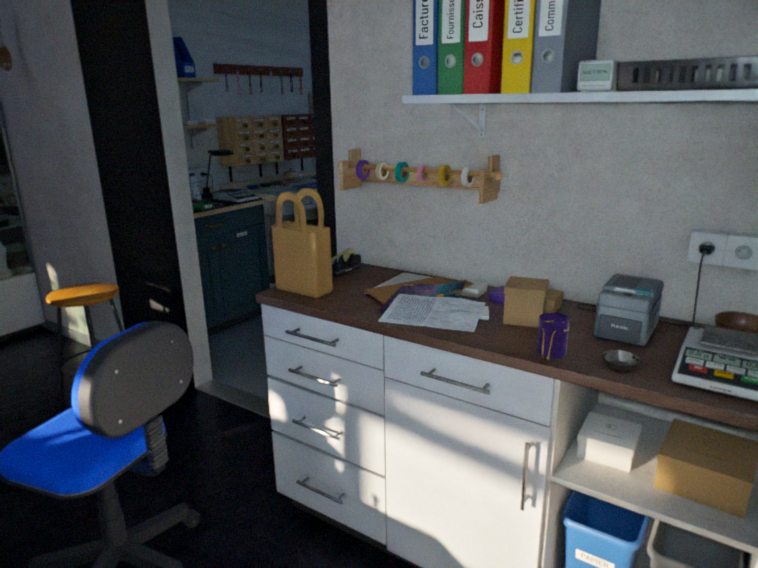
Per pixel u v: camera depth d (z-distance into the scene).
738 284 1.527
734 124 1.438
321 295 1.854
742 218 1.482
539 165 1.745
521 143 1.759
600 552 1.534
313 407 1.899
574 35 1.394
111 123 2.944
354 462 1.857
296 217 1.910
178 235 2.900
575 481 1.449
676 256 1.595
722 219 1.508
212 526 2.124
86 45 2.888
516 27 1.396
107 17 2.734
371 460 1.809
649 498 1.385
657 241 1.613
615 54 1.548
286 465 2.068
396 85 1.951
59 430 1.800
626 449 1.466
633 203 1.622
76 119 3.117
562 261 1.784
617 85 1.322
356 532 2.053
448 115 1.871
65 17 2.926
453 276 2.024
